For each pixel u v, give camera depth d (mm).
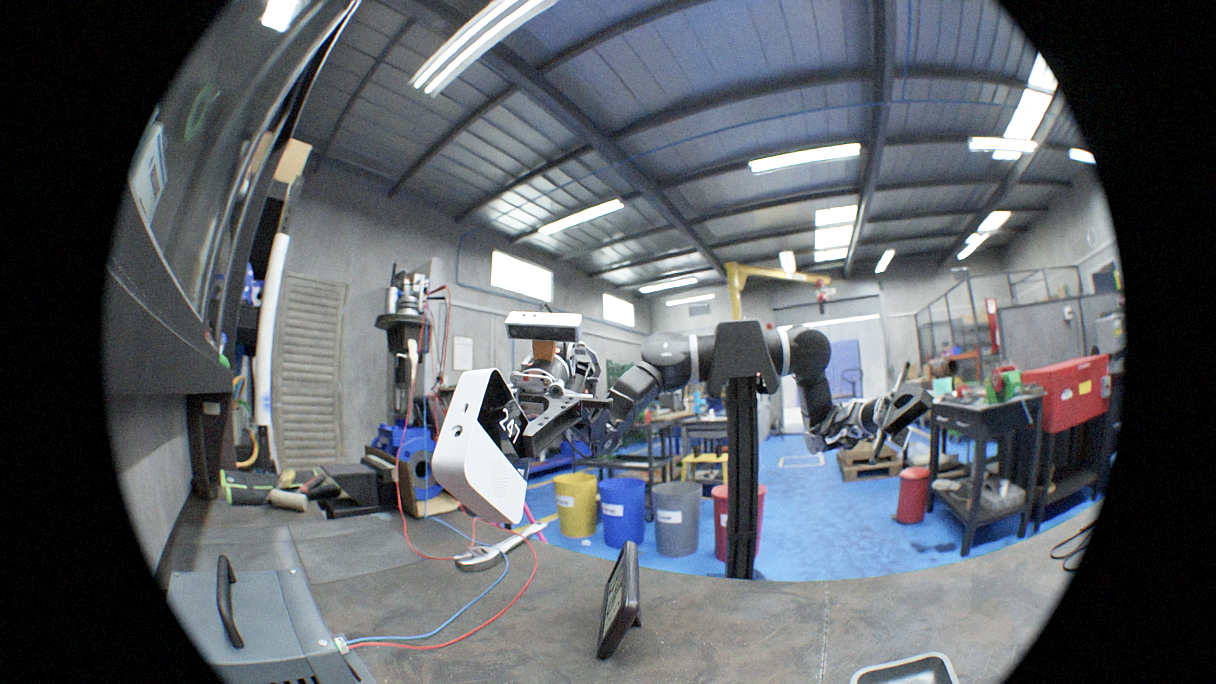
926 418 4163
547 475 4605
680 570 1776
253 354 1256
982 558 186
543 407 394
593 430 562
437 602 324
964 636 99
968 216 3465
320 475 703
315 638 98
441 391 3916
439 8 1236
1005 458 1108
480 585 390
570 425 354
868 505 2101
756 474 639
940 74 1263
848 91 2037
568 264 6559
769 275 5344
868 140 2591
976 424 1028
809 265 6789
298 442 2251
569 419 365
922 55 1239
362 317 3107
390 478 650
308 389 2444
